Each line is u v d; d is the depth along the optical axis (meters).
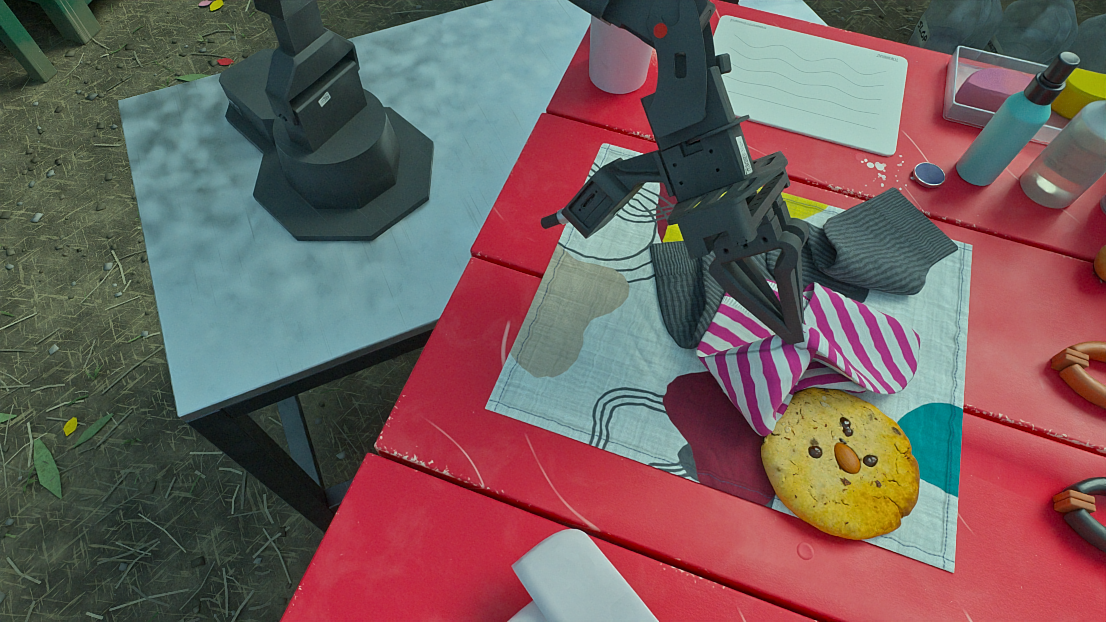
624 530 0.437
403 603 0.413
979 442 0.472
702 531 0.438
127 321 1.347
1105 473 0.462
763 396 0.443
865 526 0.427
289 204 0.776
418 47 0.929
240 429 0.725
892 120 0.625
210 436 0.710
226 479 1.191
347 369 0.721
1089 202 0.583
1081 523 0.432
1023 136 0.537
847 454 0.446
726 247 0.409
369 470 0.454
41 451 1.209
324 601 0.413
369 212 0.773
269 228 0.770
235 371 0.680
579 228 0.454
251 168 0.815
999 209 0.577
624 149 0.603
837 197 0.581
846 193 0.587
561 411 0.477
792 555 0.431
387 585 0.418
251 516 1.160
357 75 0.719
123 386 1.277
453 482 0.467
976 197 0.584
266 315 0.713
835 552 0.433
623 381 0.489
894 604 0.418
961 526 0.442
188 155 0.823
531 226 0.560
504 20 0.961
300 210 0.772
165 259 0.746
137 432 1.232
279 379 0.678
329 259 0.750
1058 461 0.466
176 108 0.863
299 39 0.630
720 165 0.406
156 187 0.797
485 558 0.427
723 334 0.491
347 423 1.247
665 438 0.468
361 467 0.456
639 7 0.384
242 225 0.771
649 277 0.535
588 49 0.672
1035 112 0.521
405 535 0.434
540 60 0.920
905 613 0.415
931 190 0.587
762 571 0.426
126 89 1.676
